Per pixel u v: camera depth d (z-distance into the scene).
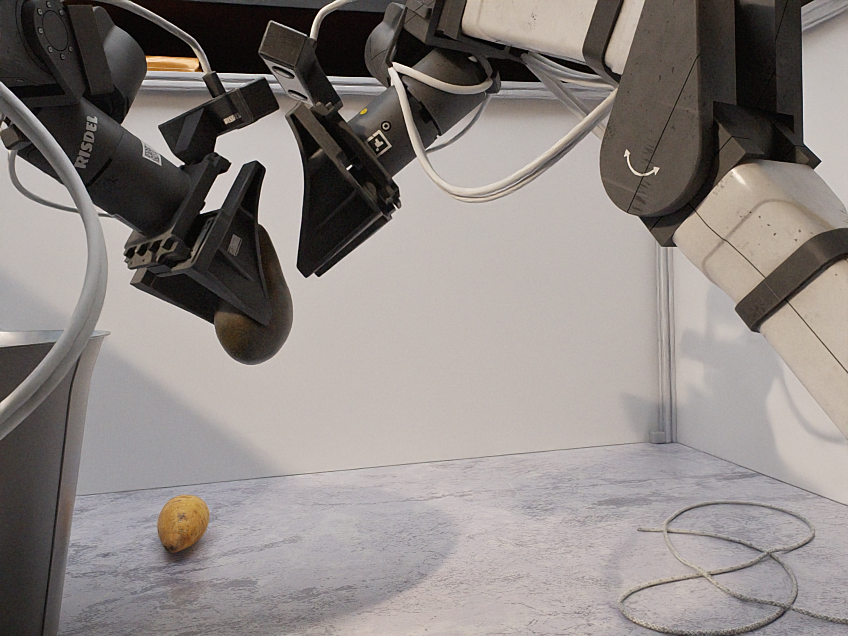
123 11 1.228
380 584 0.620
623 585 0.600
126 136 0.482
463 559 0.669
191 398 0.966
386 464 1.029
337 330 1.007
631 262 1.104
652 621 0.536
